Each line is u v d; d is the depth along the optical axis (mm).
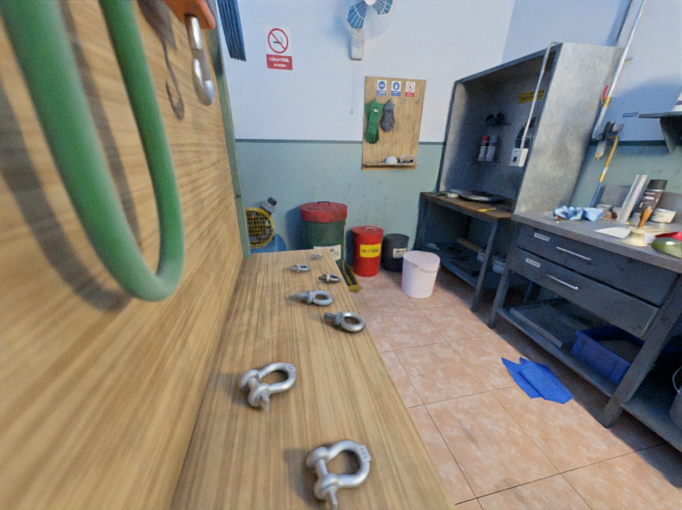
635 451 1174
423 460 346
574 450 1173
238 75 2043
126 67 193
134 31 189
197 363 416
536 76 2103
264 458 346
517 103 2282
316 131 2318
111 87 253
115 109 256
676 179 1419
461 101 2446
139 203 284
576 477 1078
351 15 1852
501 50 2388
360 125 2378
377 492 314
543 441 1205
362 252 2557
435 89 2396
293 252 1004
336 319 581
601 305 1223
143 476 254
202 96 371
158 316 305
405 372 1557
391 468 337
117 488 218
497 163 2535
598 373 1344
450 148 2603
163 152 223
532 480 1065
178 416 337
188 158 450
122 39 186
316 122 2290
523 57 1712
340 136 2378
